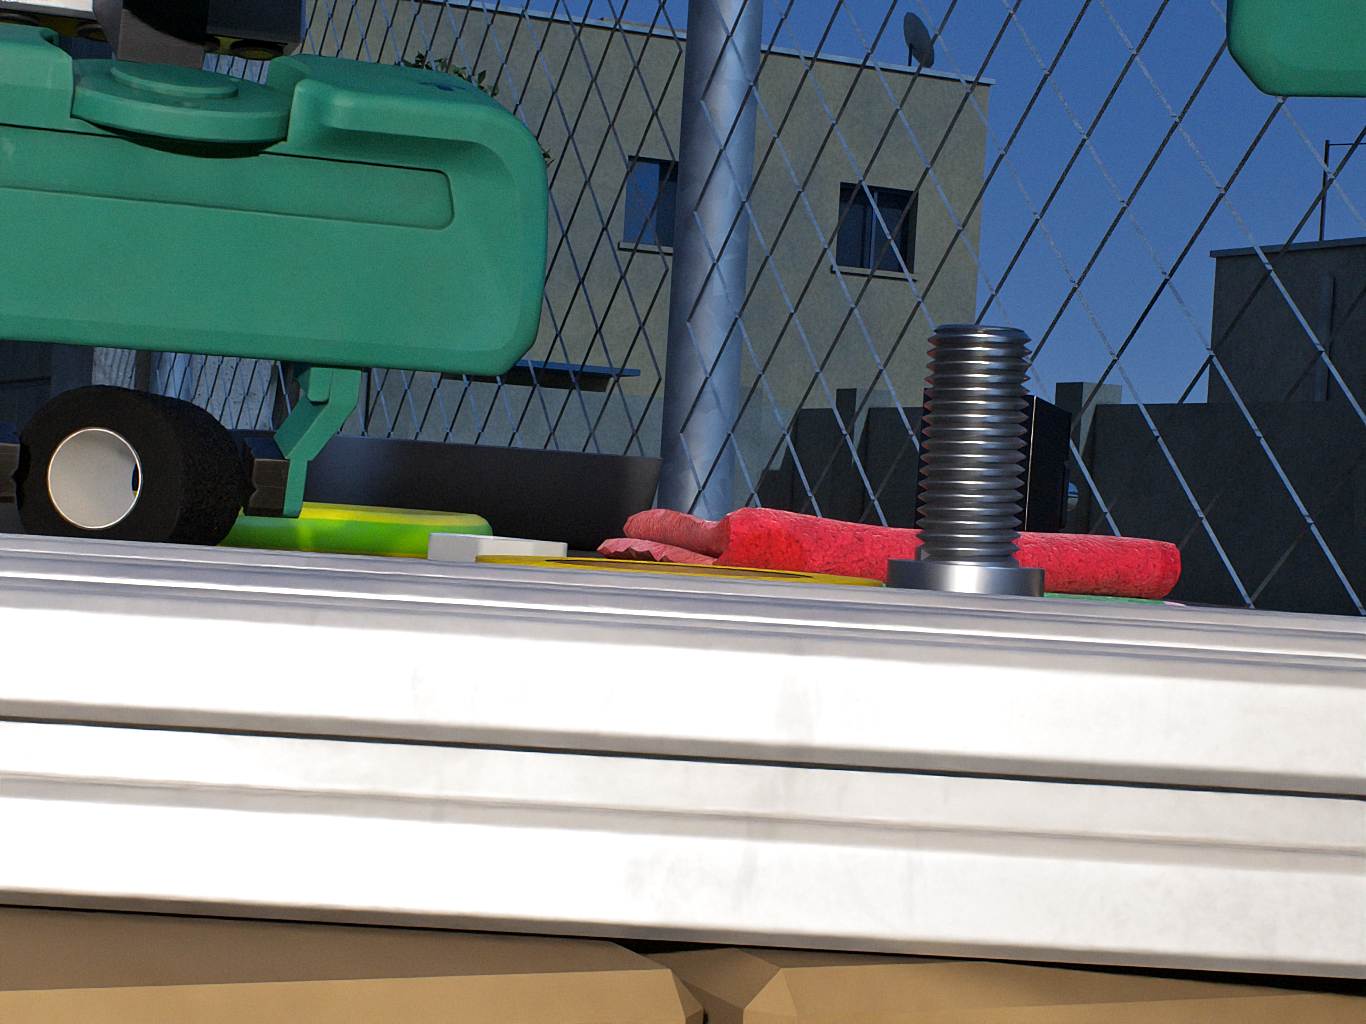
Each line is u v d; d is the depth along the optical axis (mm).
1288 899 154
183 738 155
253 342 612
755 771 156
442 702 152
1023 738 154
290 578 200
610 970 146
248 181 600
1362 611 1150
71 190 586
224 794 153
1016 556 521
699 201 1834
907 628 202
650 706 153
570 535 1214
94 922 151
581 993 144
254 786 155
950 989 154
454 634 152
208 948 145
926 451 978
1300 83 486
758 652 153
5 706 152
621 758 156
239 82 626
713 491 1843
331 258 611
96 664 151
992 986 156
